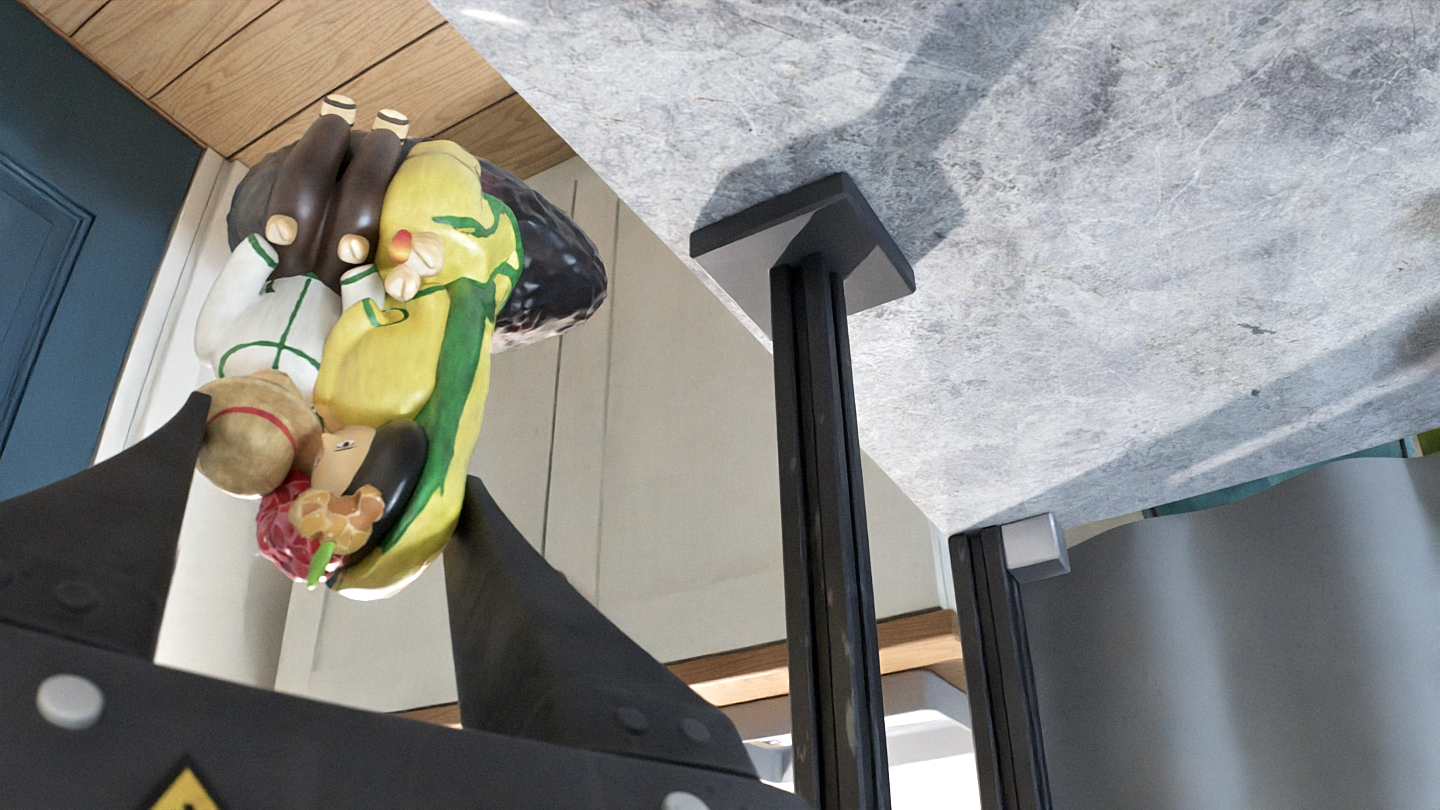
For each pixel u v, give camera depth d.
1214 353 0.421
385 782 0.089
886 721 0.998
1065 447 0.486
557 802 0.099
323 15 1.243
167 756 0.078
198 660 1.186
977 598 0.546
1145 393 0.446
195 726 0.083
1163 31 0.281
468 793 0.093
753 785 0.118
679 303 1.182
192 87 1.326
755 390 1.063
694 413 1.090
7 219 1.105
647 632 0.977
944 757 1.014
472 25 0.277
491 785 0.096
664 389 1.129
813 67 0.294
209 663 1.199
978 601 0.546
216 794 0.077
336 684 1.163
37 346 1.107
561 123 0.310
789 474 0.308
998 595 0.536
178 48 1.267
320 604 1.245
